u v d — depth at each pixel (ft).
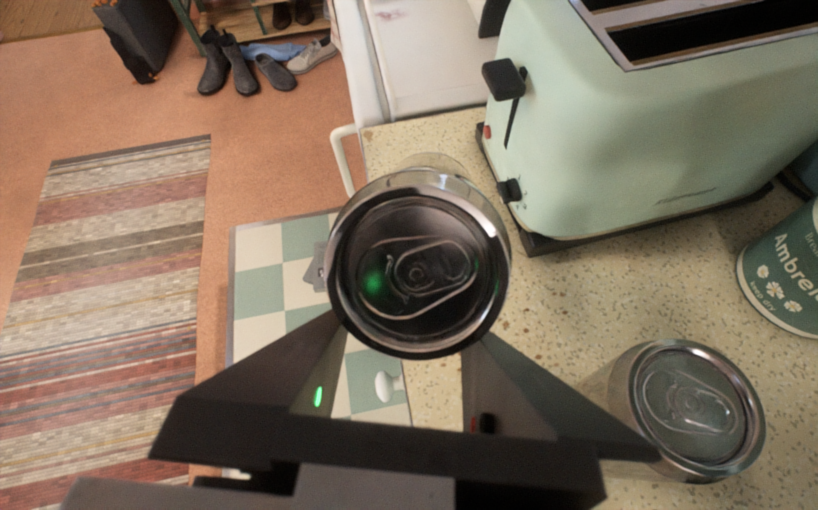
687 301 1.272
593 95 0.855
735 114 0.910
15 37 7.045
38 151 5.706
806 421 1.097
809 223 1.050
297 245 4.799
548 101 0.952
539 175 1.093
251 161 5.468
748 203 1.437
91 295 4.574
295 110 5.909
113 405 3.988
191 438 0.209
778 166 1.199
